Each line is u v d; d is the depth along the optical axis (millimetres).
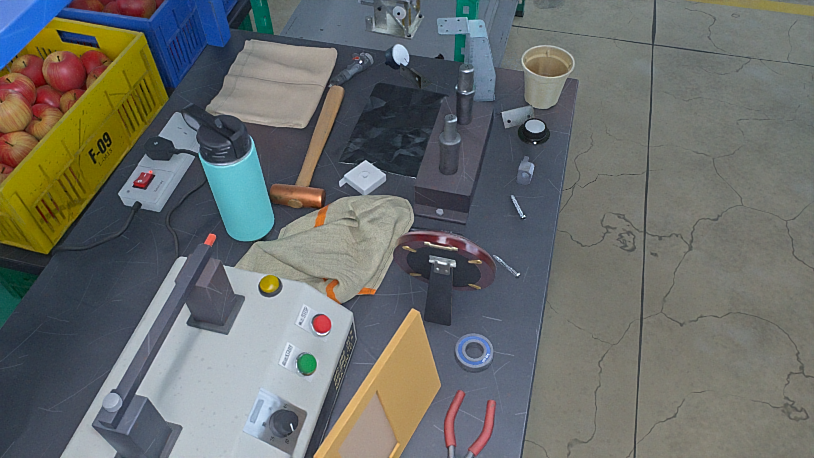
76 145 1325
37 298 977
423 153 1151
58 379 895
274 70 1280
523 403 863
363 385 708
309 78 1262
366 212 1029
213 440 711
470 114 1114
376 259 984
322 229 1023
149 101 1526
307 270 966
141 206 1072
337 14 1680
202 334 792
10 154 1294
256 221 992
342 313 855
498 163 1135
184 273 721
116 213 1078
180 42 1612
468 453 813
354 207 1033
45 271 1007
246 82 1258
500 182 1108
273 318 805
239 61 1299
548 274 992
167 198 1090
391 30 1625
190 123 925
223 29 1335
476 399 868
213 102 1225
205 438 712
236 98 1239
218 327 789
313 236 1018
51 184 1275
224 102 1230
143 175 1080
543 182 1106
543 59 1217
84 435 716
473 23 1160
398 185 1107
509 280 984
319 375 800
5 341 932
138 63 1458
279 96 1240
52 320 953
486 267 845
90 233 1053
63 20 1474
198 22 1678
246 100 1235
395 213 1027
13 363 911
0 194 1164
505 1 2408
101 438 714
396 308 957
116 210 1082
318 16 1676
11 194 1181
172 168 1098
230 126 880
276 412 742
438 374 891
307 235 1019
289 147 1168
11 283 1713
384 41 1606
